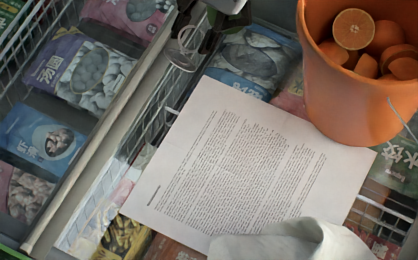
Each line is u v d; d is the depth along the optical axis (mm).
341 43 1604
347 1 1603
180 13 1412
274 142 1649
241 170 1622
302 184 1613
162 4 1987
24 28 1987
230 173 1619
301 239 1541
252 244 1550
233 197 1599
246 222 1578
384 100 1451
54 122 1868
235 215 1583
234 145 1644
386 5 1611
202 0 1378
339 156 1639
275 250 1541
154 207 1587
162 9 1982
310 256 1487
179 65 1377
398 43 1622
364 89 1405
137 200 1592
